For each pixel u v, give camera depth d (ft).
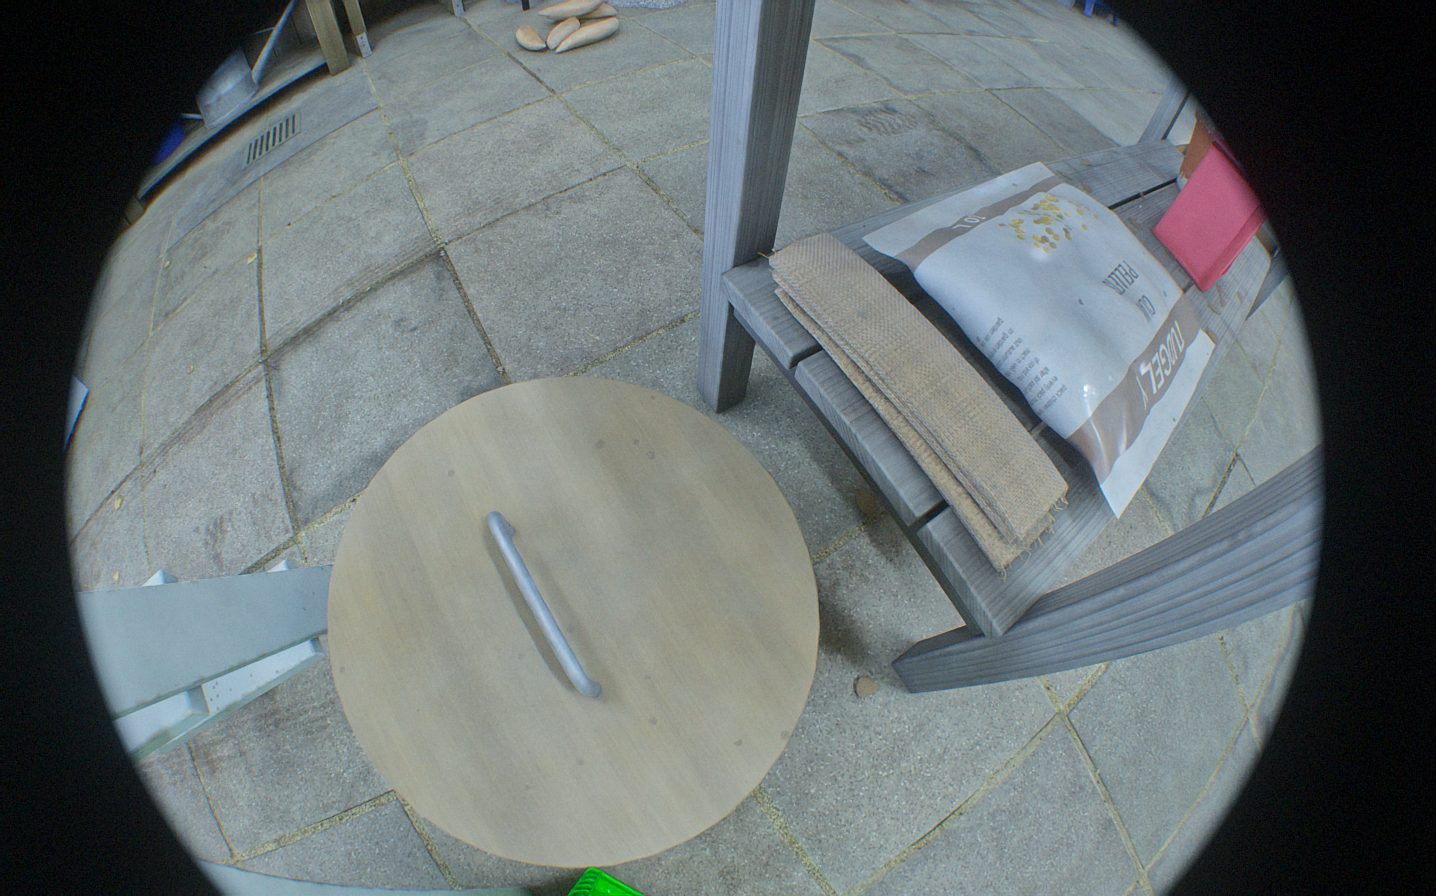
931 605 2.016
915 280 1.516
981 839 1.650
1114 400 1.132
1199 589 0.591
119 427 2.237
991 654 1.264
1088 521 1.243
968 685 1.446
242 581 0.998
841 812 1.724
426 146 3.071
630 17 3.917
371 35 4.258
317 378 2.349
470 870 1.589
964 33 4.331
